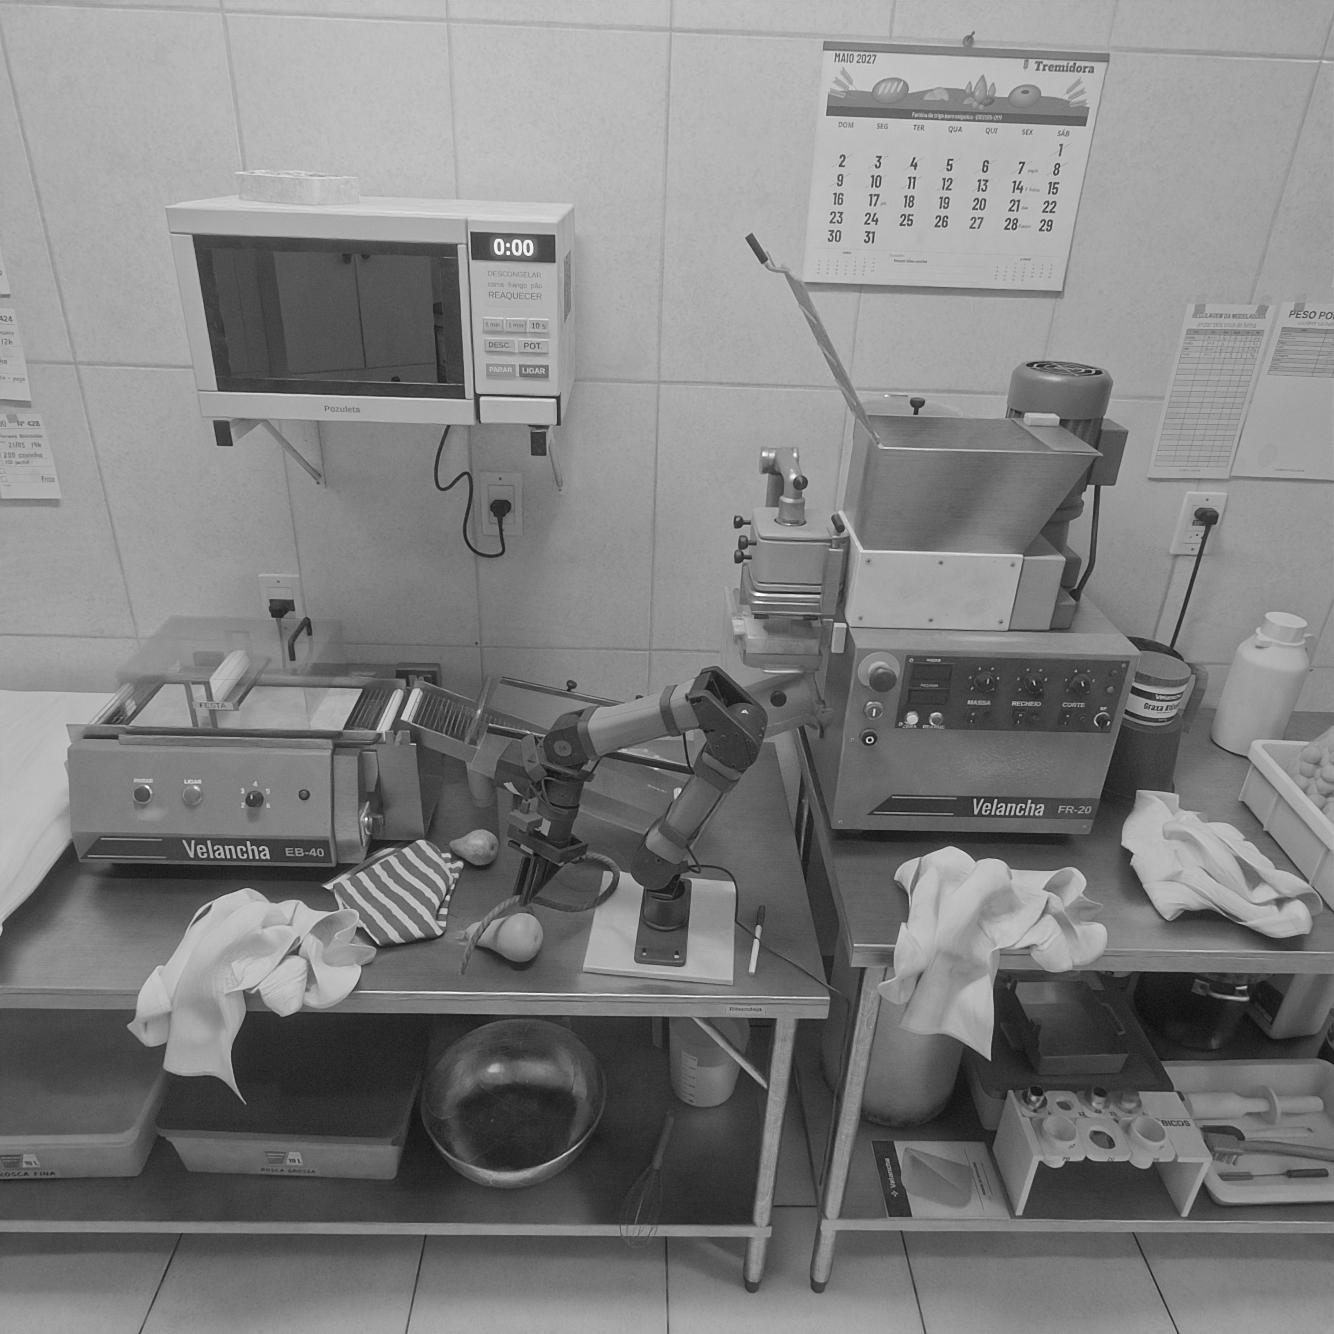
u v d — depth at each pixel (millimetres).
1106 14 1493
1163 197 1609
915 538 1425
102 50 1494
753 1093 1955
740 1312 1782
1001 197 1602
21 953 1454
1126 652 1447
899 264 1642
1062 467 1377
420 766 1820
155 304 1658
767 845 1740
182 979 1385
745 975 1466
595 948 1486
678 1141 1855
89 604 1903
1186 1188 1720
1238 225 1630
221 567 1873
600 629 1944
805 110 1544
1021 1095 1749
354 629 1935
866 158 1574
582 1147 1747
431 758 1813
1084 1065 1825
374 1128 1700
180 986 1386
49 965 1435
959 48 1507
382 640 1947
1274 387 1750
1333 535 1879
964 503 1400
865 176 1586
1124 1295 1833
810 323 1450
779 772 1944
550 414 1381
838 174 1584
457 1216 1712
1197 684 1820
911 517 1410
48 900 1554
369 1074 1797
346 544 1856
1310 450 1801
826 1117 1889
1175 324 1699
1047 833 1621
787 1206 1964
